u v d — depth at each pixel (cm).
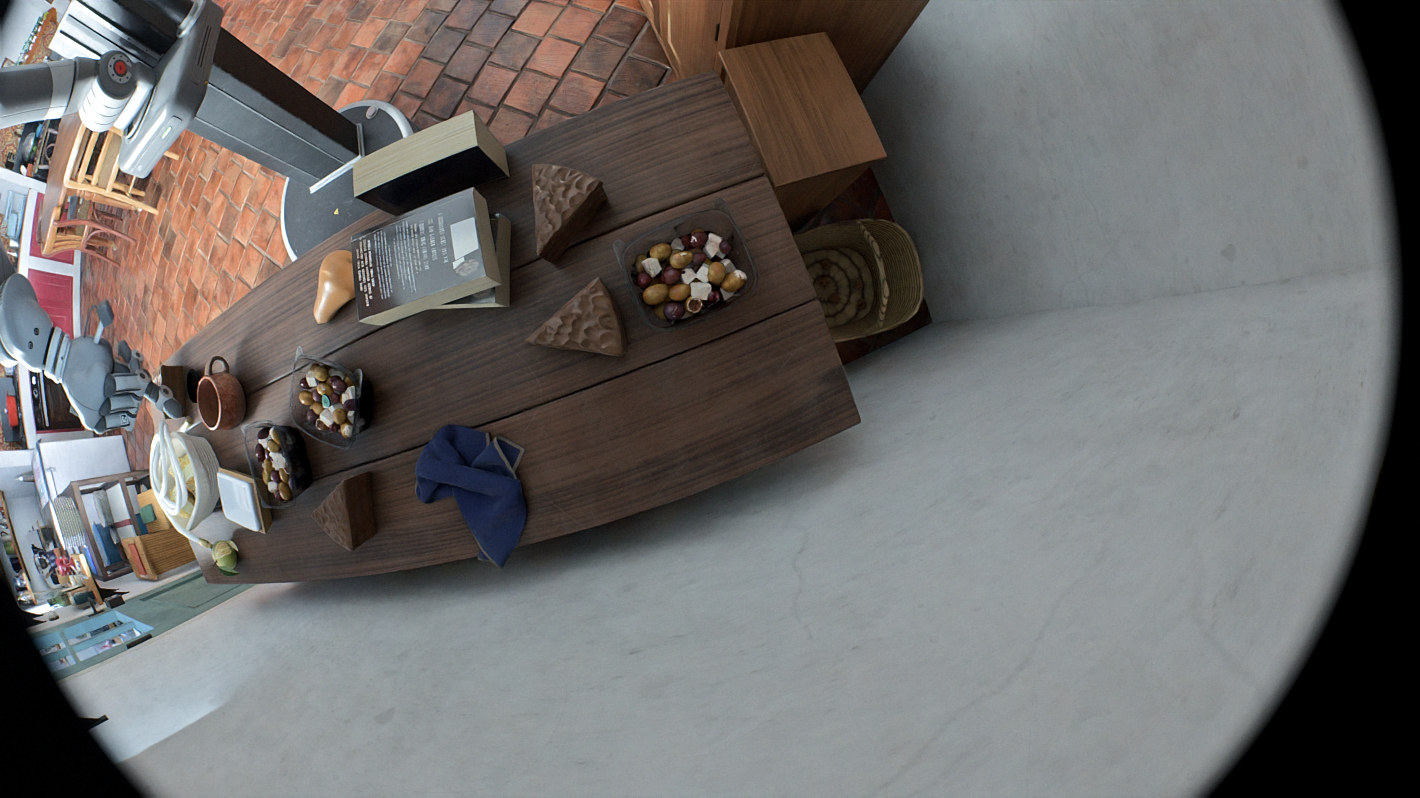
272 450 45.2
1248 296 24.6
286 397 51.4
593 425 51.5
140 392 24.8
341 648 38.8
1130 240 51.0
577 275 53.1
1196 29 22.2
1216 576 8.0
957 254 108.6
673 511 68.8
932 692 17.0
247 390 51.4
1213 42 20.1
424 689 30.2
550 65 140.6
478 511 48.6
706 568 46.3
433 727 23.9
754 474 72.3
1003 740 10.6
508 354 52.3
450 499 50.5
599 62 140.7
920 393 74.8
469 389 51.8
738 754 18.1
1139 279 50.8
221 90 55.5
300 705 23.4
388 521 50.0
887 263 123.3
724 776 16.4
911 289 113.5
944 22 76.4
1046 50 54.2
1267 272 21.7
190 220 136.7
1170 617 9.1
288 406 51.3
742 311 52.8
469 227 44.4
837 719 18.4
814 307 52.8
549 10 143.2
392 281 43.3
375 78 141.7
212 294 133.1
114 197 100.9
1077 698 9.8
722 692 24.9
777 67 75.1
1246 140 20.8
